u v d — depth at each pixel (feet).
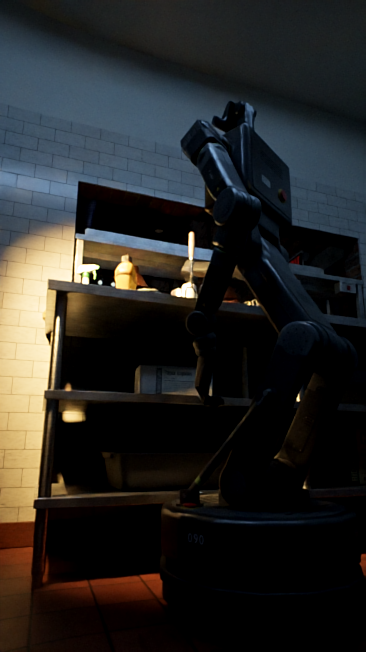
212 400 3.614
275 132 8.823
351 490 5.286
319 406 3.887
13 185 6.661
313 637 2.993
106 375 6.455
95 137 7.354
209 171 3.634
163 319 5.518
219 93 8.552
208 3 7.304
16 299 6.272
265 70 8.483
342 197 9.044
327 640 2.961
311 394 3.965
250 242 3.857
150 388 5.041
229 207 3.287
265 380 3.362
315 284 8.653
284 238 16.246
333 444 6.052
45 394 4.329
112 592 3.853
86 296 4.694
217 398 3.623
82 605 3.537
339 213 8.905
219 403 3.672
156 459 4.833
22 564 4.752
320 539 2.942
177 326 5.839
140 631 3.048
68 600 3.651
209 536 3.000
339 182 9.118
